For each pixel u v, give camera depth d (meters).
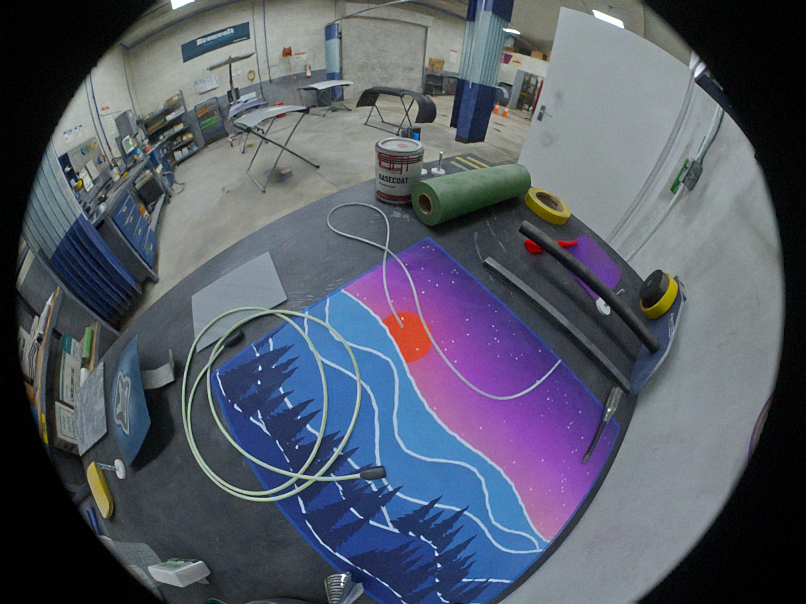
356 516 0.145
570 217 0.433
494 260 0.309
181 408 0.174
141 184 1.580
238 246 0.319
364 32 3.574
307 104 4.793
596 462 0.162
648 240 0.501
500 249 0.340
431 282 0.293
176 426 0.159
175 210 1.942
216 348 0.217
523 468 0.172
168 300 0.253
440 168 0.460
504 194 0.371
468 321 0.265
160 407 0.165
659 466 0.085
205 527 0.098
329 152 2.558
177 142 2.930
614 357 0.241
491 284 0.299
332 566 0.107
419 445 0.189
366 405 0.208
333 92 4.661
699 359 0.110
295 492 0.149
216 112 3.199
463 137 2.604
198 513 0.106
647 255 0.463
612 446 0.169
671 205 0.354
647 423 0.154
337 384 0.217
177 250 1.525
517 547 0.118
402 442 0.190
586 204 1.376
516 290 0.293
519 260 0.330
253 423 0.183
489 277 0.306
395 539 0.133
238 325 0.239
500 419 0.203
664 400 0.146
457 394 0.217
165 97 1.777
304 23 2.517
